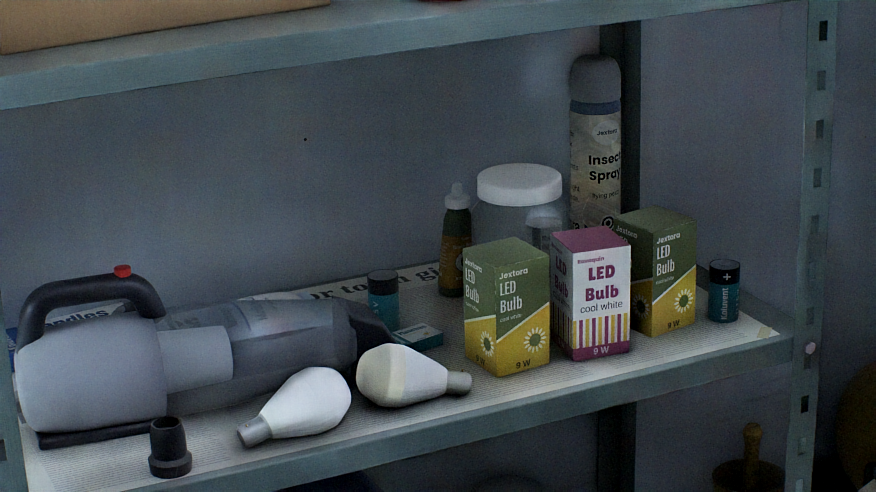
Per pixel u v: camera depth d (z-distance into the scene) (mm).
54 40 1300
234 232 1793
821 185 1608
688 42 1984
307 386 1454
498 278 1552
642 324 1672
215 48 1290
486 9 1388
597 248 1586
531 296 1578
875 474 1971
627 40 1920
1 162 1652
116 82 1262
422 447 1493
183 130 1731
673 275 1659
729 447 2215
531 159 1934
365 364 1505
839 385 2274
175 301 1786
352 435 1476
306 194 1818
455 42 1383
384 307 1684
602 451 2098
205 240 1781
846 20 2084
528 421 1538
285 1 1395
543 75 1907
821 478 2272
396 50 1361
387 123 1836
